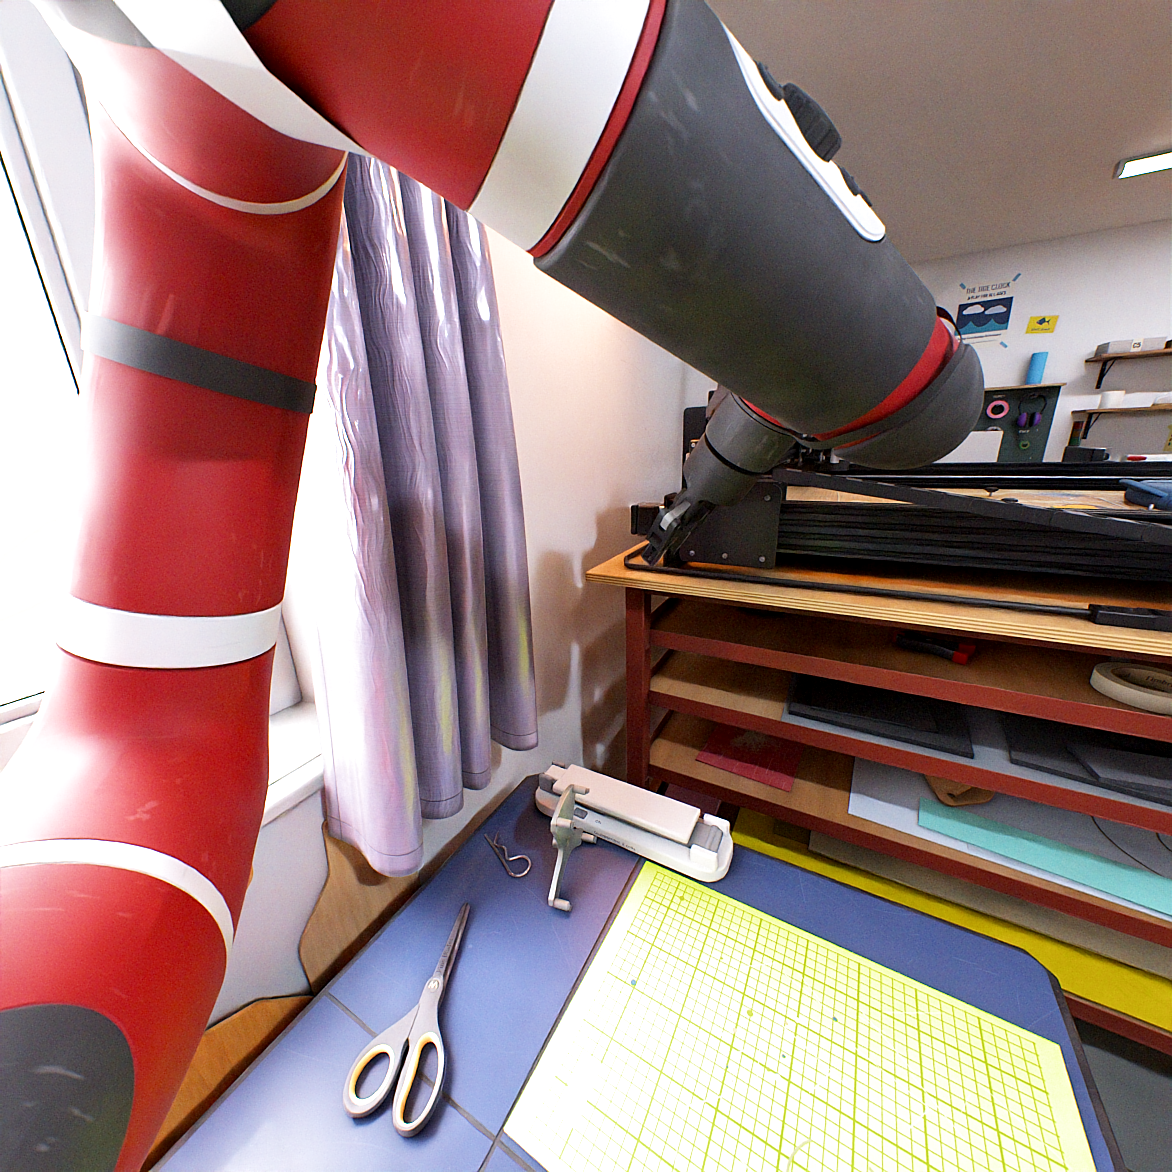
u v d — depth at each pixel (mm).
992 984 483
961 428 289
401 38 124
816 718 880
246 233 242
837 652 854
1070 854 790
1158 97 1734
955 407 267
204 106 158
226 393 248
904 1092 405
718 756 1071
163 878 204
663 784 1261
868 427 262
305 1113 408
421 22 122
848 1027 450
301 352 276
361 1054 435
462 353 511
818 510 728
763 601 725
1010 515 576
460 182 158
